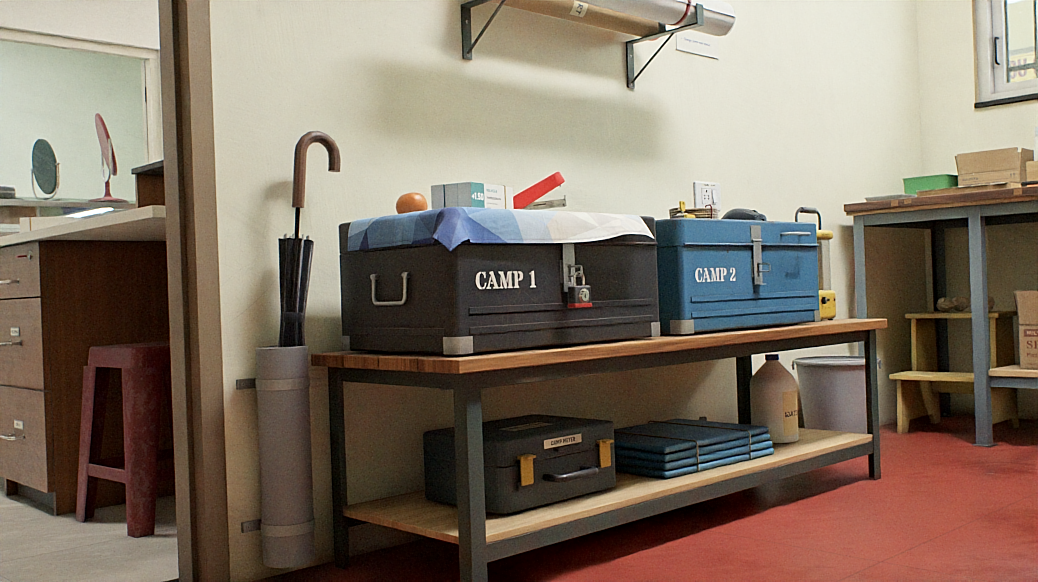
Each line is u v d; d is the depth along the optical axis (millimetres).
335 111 2134
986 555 1967
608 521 1990
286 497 1915
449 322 1767
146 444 2410
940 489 2591
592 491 2083
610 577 1909
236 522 1953
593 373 1970
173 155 1938
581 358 1914
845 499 2514
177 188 1929
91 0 6052
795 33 3413
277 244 2030
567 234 1930
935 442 3328
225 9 1964
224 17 1962
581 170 2659
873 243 3756
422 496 2136
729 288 2326
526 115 2524
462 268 1767
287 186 2049
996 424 3678
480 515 1756
